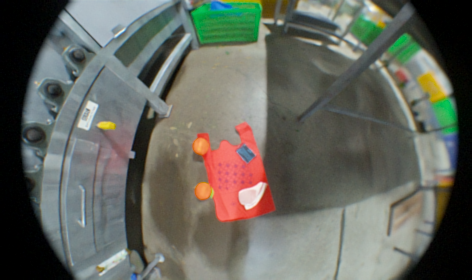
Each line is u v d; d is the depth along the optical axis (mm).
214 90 618
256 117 560
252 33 708
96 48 120
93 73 140
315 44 839
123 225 230
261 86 622
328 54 788
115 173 251
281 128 540
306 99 595
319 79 655
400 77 804
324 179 456
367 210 369
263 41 802
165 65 491
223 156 487
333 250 322
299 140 520
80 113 129
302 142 517
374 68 822
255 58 711
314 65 706
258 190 432
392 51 1012
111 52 171
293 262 327
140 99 360
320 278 263
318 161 485
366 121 552
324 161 483
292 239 374
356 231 338
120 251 170
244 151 493
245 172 471
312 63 714
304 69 683
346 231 350
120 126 278
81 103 128
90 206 133
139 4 168
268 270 321
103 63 160
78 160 125
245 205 417
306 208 419
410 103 399
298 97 599
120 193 258
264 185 438
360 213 371
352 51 890
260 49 753
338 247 323
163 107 526
